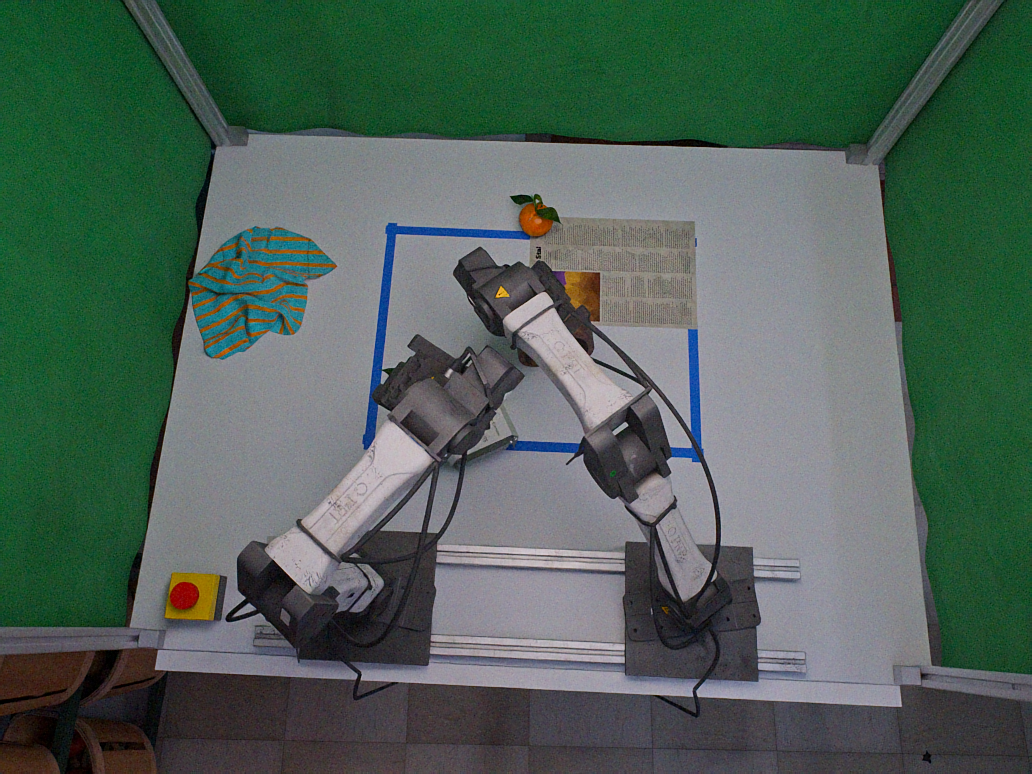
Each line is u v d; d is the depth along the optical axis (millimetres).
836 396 1337
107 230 1154
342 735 1977
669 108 1402
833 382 1344
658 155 1483
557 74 1332
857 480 1294
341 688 2010
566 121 1454
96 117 1111
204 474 1315
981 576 1106
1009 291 1060
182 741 1979
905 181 1362
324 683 2015
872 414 1327
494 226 1444
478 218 1449
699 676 1174
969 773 1928
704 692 1204
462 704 1994
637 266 1415
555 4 1181
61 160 1035
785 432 1320
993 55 1110
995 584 1076
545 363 946
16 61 945
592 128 1466
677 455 1311
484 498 1296
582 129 1472
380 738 1974
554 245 1430
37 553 1026
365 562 811
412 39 1257
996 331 1092
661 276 1408
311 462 1318
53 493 1038
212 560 1273
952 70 1236
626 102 1383
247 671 1225
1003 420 1052
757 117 1400
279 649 1231
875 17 1173
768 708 1979
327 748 1969
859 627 1226
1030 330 1018
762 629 1227
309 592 776
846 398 1336
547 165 1480
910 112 1323
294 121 1485
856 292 1393
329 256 1432
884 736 1955
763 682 1207
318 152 1497
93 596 1158
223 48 1292
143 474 1294
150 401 1292
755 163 1474
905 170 1367
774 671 1209
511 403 1343
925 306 1290
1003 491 1067
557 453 1316
